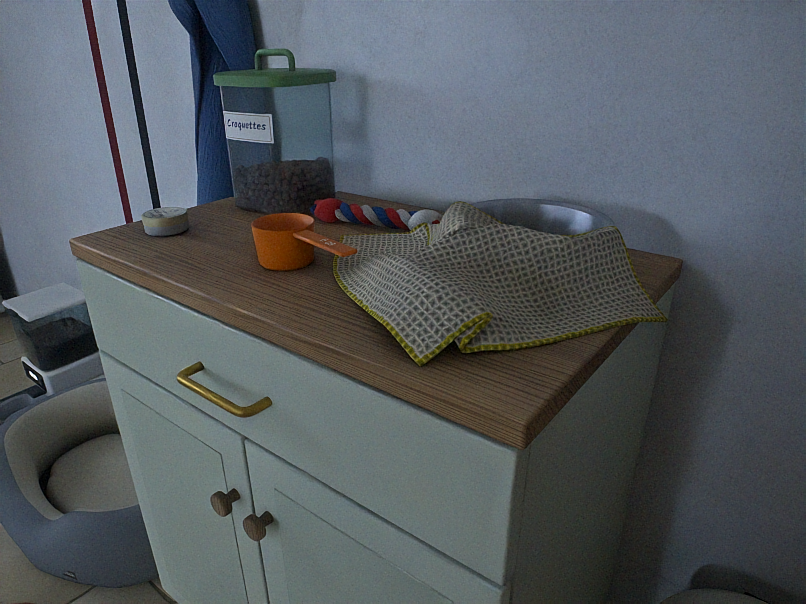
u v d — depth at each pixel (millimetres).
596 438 602
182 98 1259
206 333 650
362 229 824
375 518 570
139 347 777
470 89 831
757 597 774
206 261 714
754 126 632
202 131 1111
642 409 764
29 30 1598
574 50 724
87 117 1552
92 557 1136
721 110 647
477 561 496
